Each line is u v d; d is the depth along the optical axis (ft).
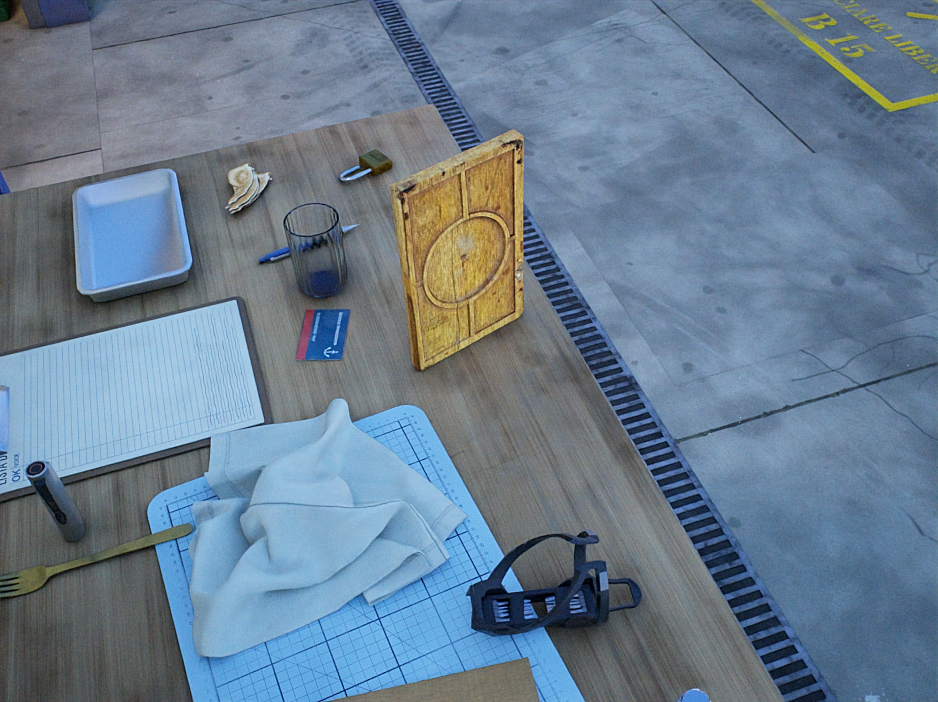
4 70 11.086
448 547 2.944
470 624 2.756
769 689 2.594
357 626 2.766
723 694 2.590
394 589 2.812
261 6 12.018
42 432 3.341
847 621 5.760
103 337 3.674
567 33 11.189
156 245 4.086
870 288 7.850
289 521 2.837
